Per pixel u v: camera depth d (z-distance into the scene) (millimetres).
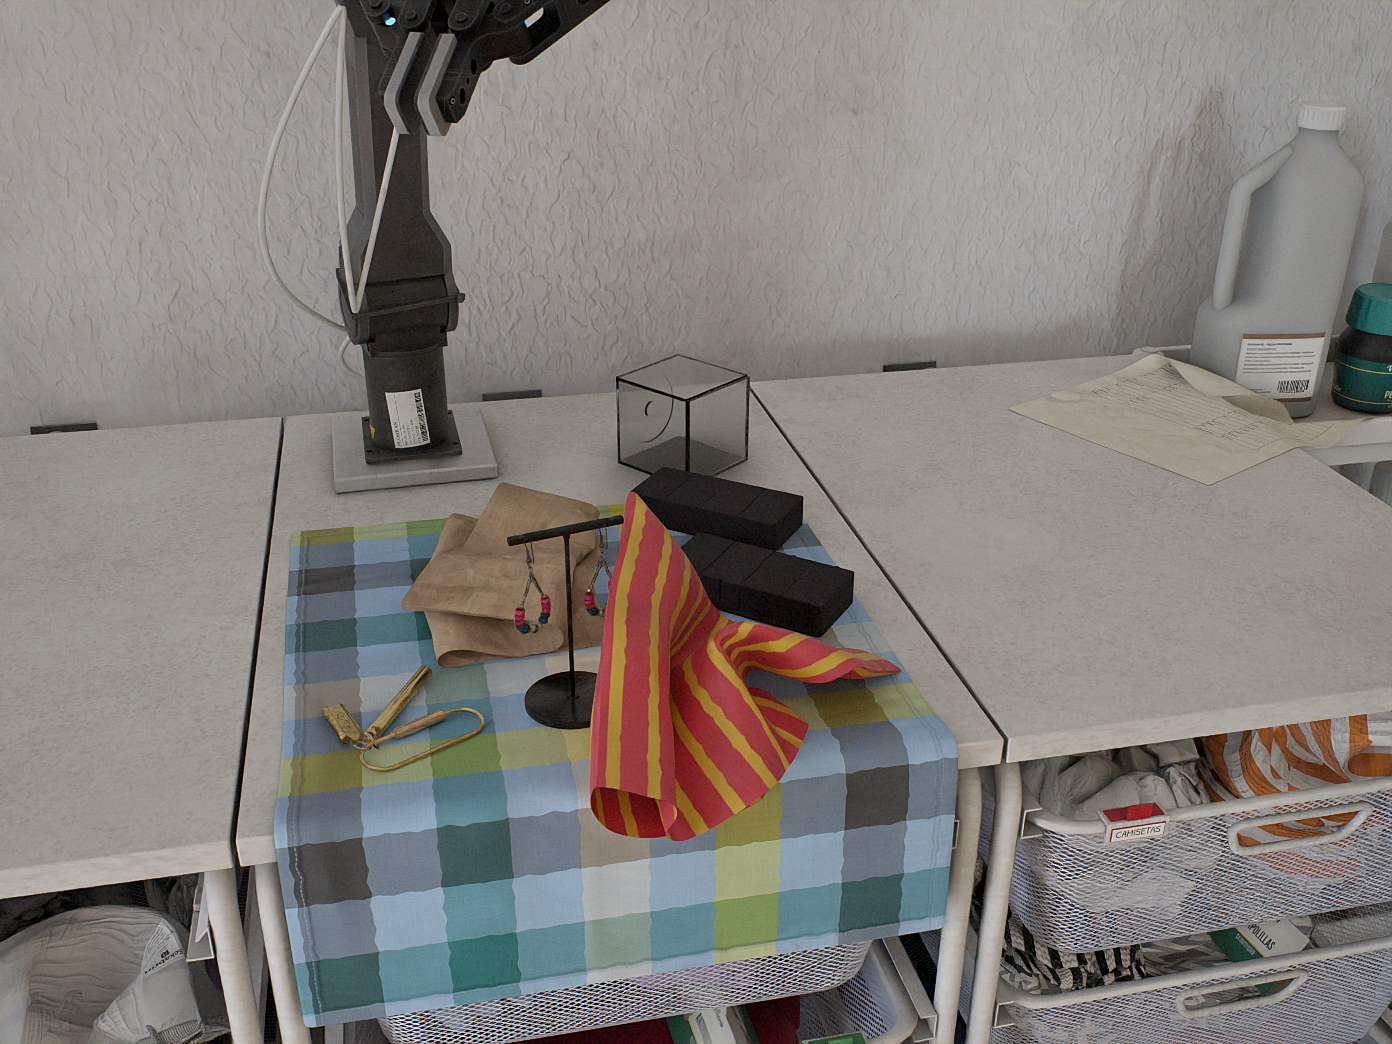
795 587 902
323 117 1247
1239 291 1347
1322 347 1333
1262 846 888
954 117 1378
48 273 1254
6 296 1254
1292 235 1279
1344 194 1262
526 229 1333
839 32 1316
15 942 921
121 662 862
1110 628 907
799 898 802
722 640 767
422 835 726
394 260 1056
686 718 765
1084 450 1176
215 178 1250
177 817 725
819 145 1360
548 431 1207
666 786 695
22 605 925
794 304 1428
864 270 1429
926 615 921
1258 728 835
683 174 1343
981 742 791
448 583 891
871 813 786
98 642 883
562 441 1187
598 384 1419
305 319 1324
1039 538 1025
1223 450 1177
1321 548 1013
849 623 909
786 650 778
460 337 1365
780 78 1323
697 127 1326
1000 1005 926
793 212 1385
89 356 1294
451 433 1157
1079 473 1133
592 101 1294
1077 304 1501
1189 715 817
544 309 1372
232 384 1335
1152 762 935
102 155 1220
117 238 1254
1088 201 1451
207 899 734
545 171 1312
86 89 1195
